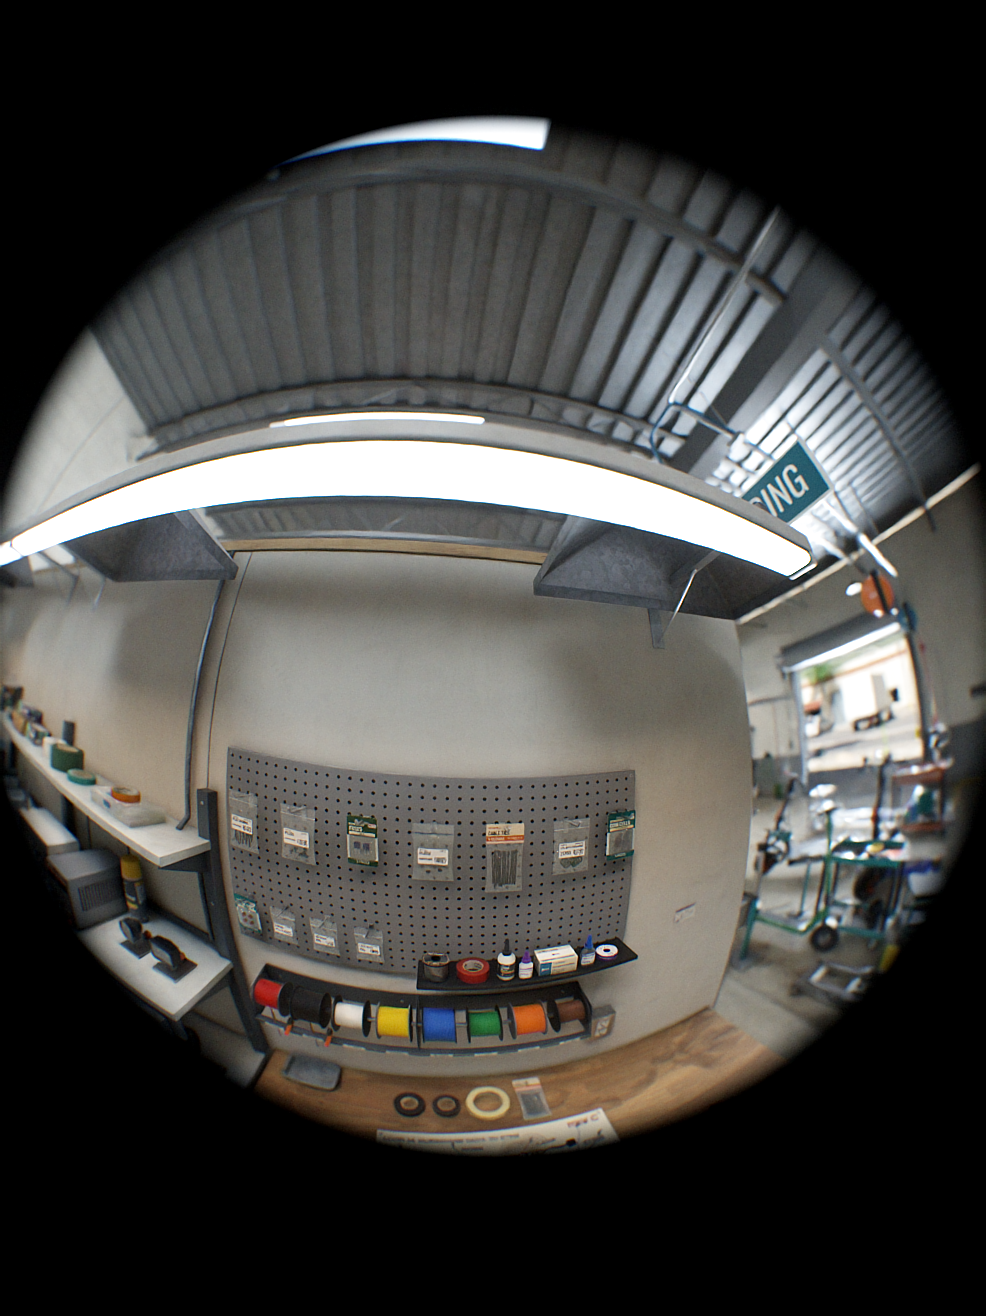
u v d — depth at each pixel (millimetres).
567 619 770
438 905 492
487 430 338
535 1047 284
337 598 696
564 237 938
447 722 647
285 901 427
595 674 734
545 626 754
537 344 1895
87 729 394
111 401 909
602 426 2680
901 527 2204
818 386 1305
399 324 1665
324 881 468
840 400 1291
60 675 388
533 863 552
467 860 537
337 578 712
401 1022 295
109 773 388
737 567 658
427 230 876
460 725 649
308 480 331
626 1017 401
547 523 4240
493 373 2199
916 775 1081
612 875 557
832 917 777
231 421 2153
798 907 1243
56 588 454
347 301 1340
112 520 270
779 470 624
